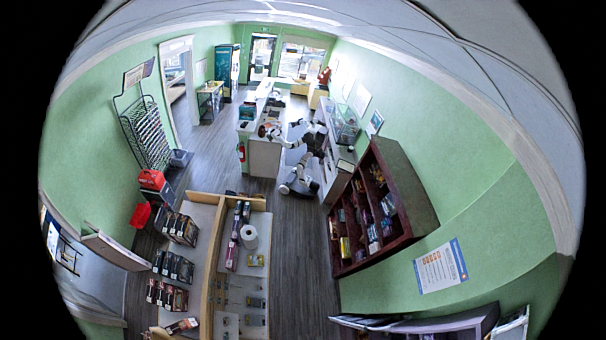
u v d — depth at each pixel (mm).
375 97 2335
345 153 2891
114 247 894
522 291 249
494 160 686
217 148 3465
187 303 822
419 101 1441
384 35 800
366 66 2617
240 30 4177
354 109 3089
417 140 1497
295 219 2871
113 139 1127
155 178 1799
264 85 3628
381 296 1289
